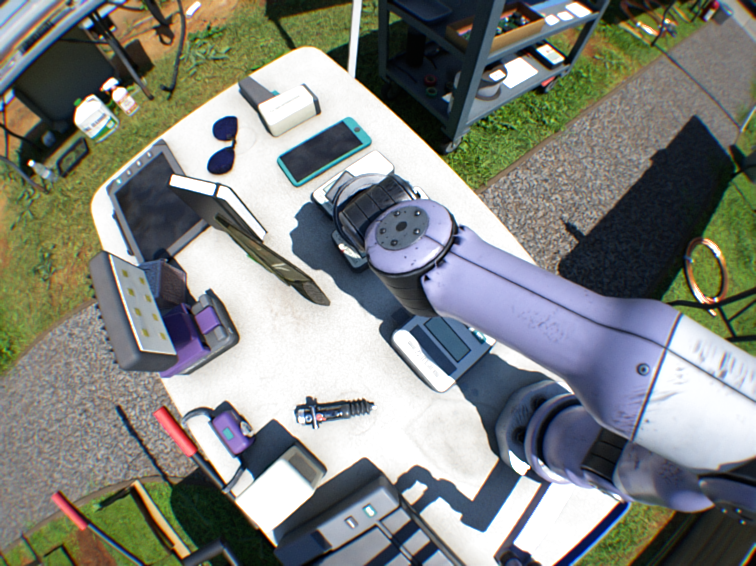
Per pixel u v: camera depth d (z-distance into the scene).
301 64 0.631
